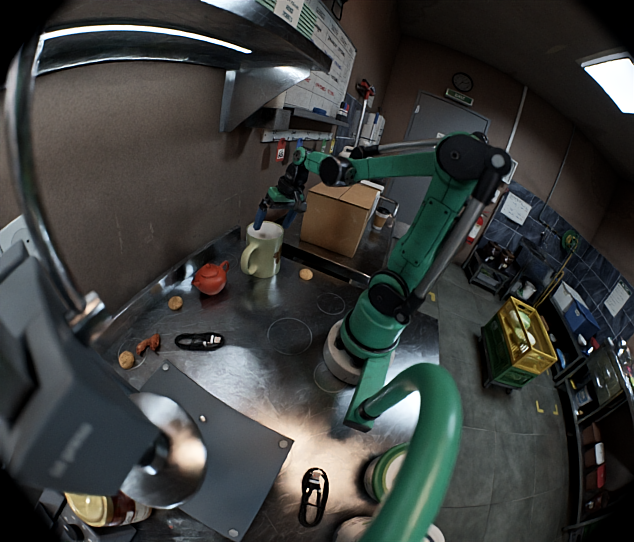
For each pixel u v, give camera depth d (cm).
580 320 126.2
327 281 61.0
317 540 14.2
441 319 186.0
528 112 131.4
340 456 26.9
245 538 12.4
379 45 104.7
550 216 182.9
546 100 105.4
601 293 122.4
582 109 61.2
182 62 21.8
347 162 30.5
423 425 8.0
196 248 54.2
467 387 129.4
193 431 11.6
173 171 36.3
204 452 10.7
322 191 70.7
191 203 45.9
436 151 18.5
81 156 15.2
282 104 44.4
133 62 13.4
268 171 72.8
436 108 186.0
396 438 30.3
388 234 102.5
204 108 34.5
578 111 70.1
